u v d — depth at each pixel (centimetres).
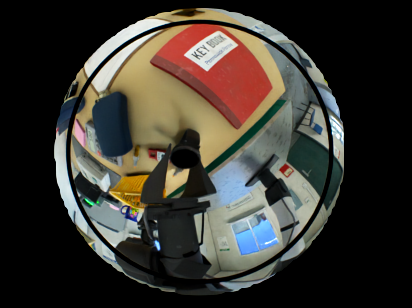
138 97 8.8
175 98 10.6
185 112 12.3
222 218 153.6
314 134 55.6
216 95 10.0
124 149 9.4
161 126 12.9
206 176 11.0
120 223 34.5
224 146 18.0
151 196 5.1
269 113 14.7
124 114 8.3
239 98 10.5
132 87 7.4
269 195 16.8
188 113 12.5
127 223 55.9
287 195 11.7
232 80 8.6
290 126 14.3
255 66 6.5
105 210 30.0
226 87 9.3
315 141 52.6
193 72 7.5
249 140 16.3
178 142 15.5
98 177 11.6
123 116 8.1
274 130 14.2
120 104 6.8
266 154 19.2
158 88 9.0
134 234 49.4
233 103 11.0
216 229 140.8
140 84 7.6
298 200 51.1
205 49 5.1
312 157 57.1
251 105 11.3
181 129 14.0
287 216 7.4
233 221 129.9
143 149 14.8
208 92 9.6
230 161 17.7
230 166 18.6
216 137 16.2
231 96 10.2
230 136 16.6
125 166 16.5
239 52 5.1
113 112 6.6
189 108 12.0
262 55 5.0
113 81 5.0
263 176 22.3
